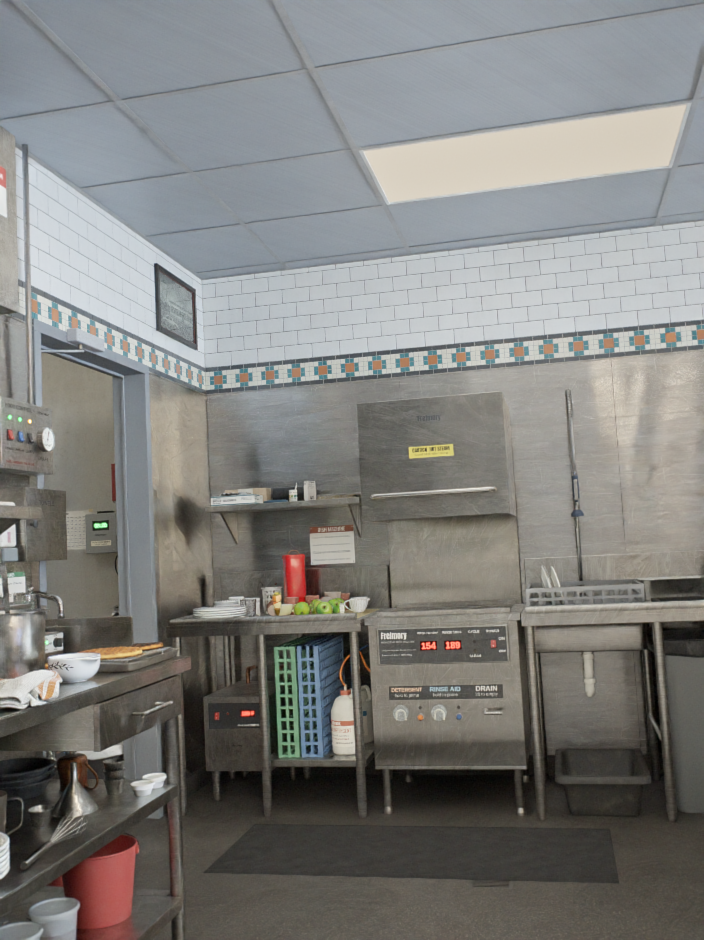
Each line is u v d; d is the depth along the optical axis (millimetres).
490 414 4078
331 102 3200
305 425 5000
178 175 3747
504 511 4035
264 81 3044
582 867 3285
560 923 2831
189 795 4530
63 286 3687
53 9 2587
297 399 5020
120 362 4124
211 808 4315
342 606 4221
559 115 3399
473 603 4618
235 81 3024
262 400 5063
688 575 4474
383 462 4167
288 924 2930
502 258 4833
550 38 2872
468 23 2764
